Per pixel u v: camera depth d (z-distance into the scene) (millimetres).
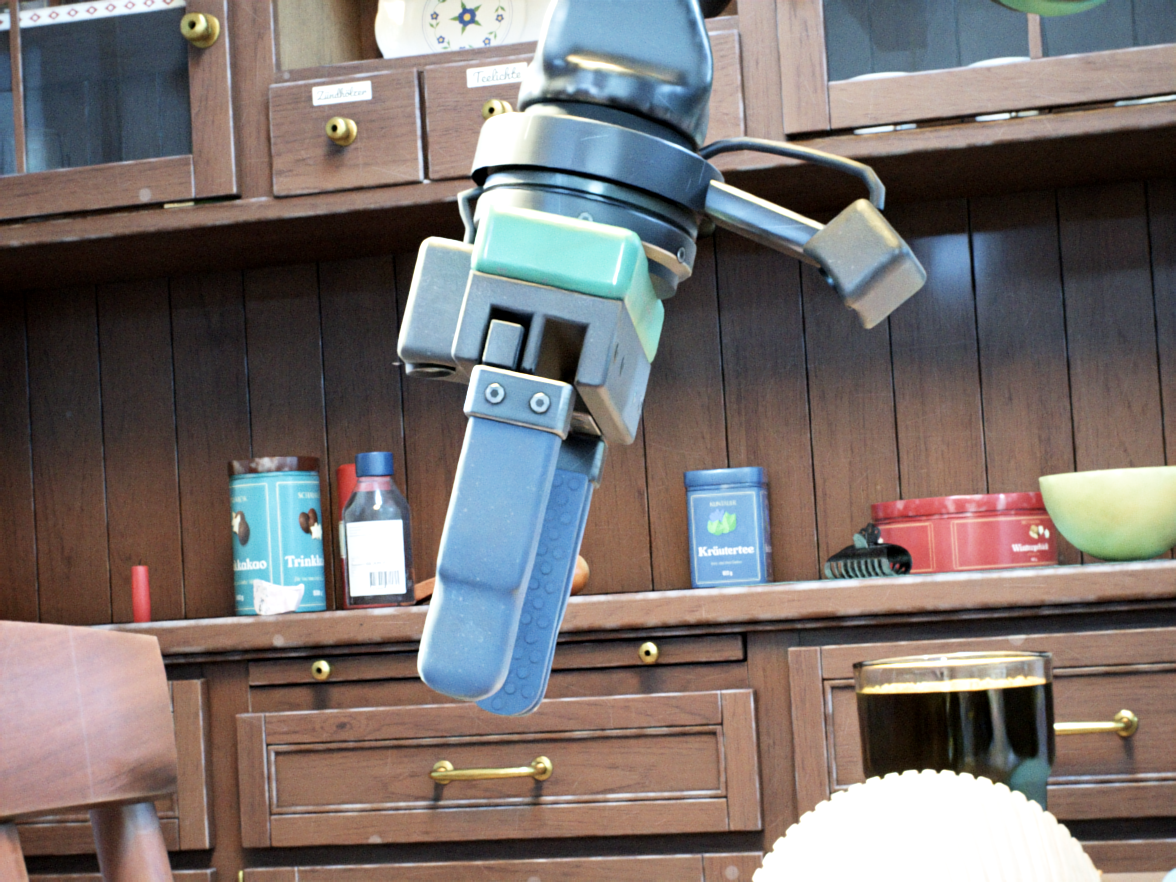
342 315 2914
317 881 2378
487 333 544
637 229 561
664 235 565
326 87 2572
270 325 2937
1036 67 2378
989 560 2503
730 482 2684
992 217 2720
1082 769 2201
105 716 1149
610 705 2309
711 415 2794
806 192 2620
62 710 1126
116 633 1172
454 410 2873
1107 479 2212
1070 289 2695
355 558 2442
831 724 2257
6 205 2659
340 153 2566
